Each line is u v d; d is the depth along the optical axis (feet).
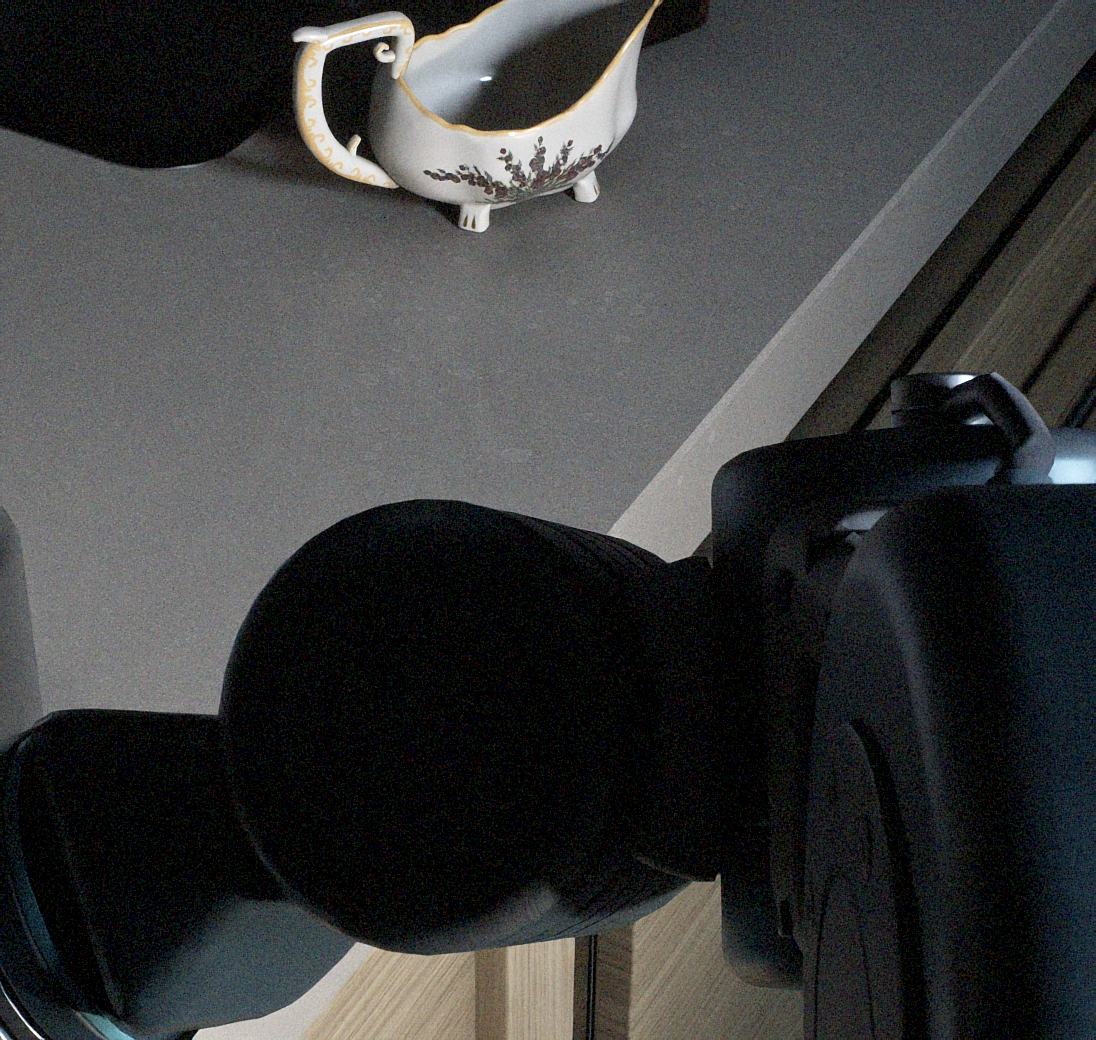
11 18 5.143
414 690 1.447
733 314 3.323
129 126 4.860
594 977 3.730
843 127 3.637
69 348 3.264
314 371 3.233
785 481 1.404
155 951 1.508
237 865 1.496
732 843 1.436
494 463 3.109
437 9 3.858
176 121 4.872
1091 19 4.053
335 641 1.466
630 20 3.479
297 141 3.602
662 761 1.441
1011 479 1.281
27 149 3.587
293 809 1.473
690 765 1.440
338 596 1.473
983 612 0.678
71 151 3.583
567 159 3.385
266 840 1.477
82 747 1.534
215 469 3.098
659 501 3.109
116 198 3.501
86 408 3.179
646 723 1.444
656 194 3.514
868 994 0.721
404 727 1.447
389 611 1.457
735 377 3.230
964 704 0.661
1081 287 4.641
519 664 1.431
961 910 0.638
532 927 1.451
